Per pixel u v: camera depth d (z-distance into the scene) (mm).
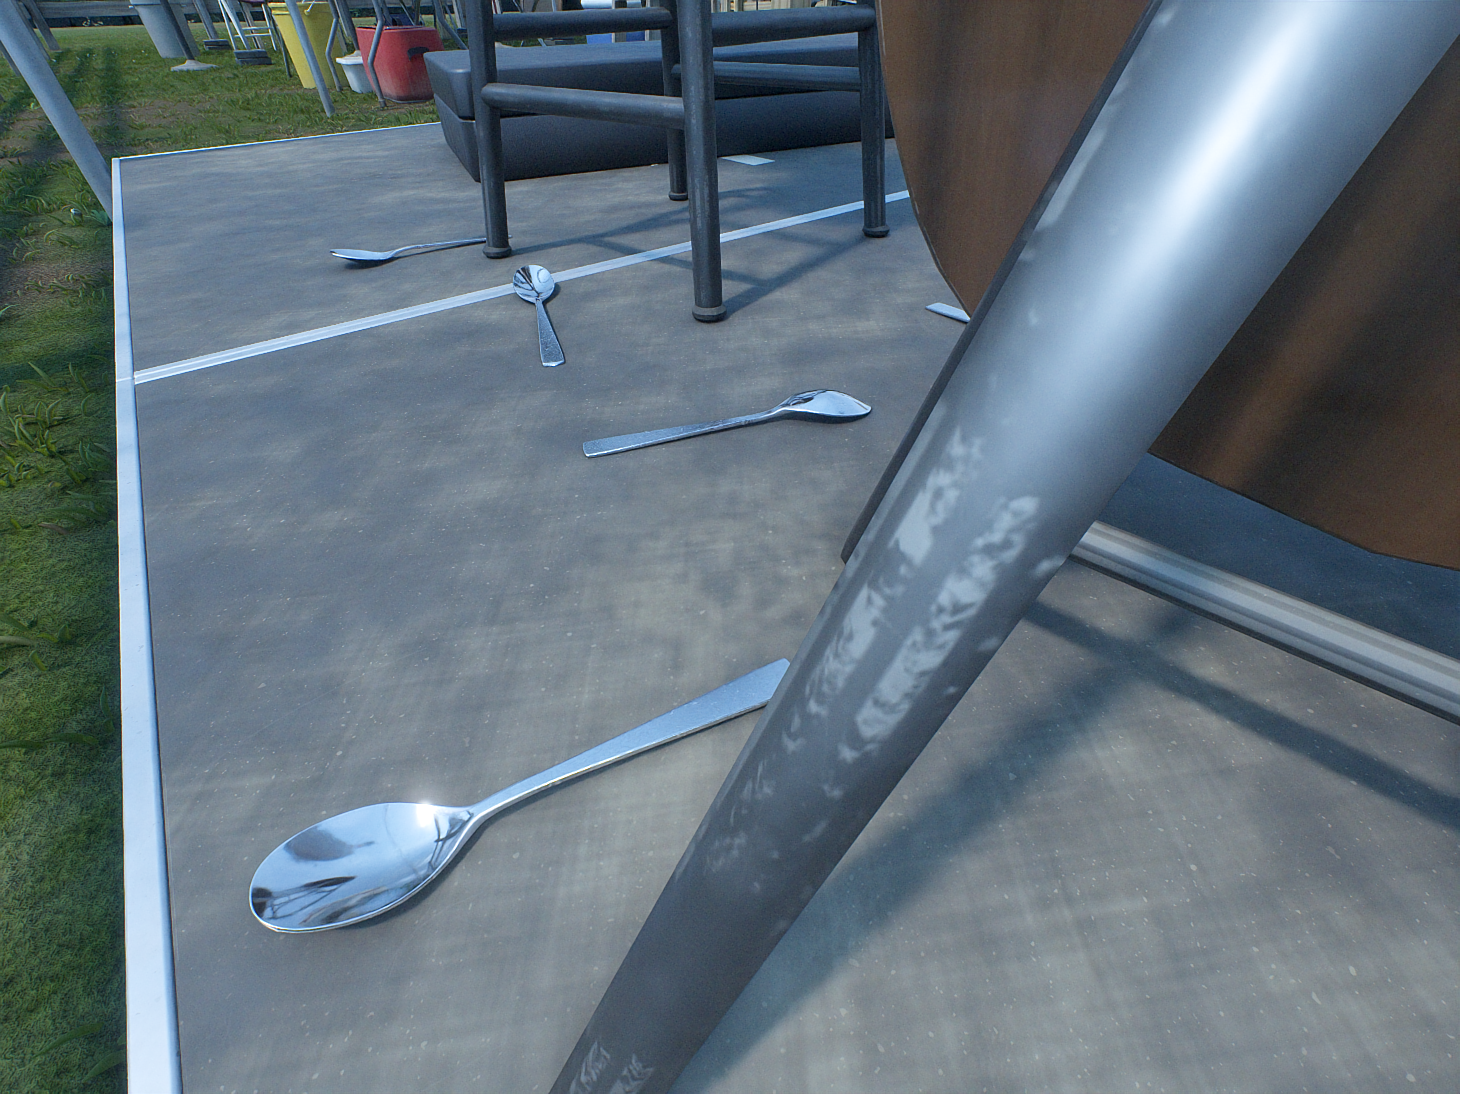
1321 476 206
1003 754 240
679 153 841
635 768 239
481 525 351
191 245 770
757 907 93
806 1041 176
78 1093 286
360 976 190
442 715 258
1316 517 216
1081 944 192
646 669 274
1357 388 183
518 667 276
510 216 843
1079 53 170
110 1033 303
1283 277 176
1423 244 155
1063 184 60
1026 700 258
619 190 942
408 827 220
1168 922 196
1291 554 320
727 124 1086
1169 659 272
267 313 596
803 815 84
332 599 310
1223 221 50
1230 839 215
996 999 182
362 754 246
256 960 193
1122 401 58
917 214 231
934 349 509
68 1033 294
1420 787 227
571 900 205
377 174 1063
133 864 215
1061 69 175
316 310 600
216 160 1186
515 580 317
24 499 635
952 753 241
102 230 1394
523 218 834
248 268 699
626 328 553
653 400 455
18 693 455
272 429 434
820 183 951
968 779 233
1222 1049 173
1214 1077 168
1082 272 56
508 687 268
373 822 218
